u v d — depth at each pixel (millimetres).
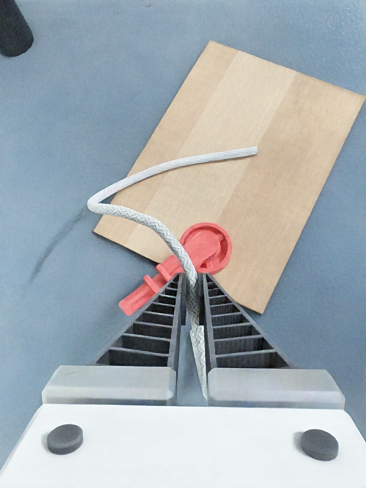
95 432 70
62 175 286
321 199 267
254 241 258
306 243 259
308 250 258
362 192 266
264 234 259
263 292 248
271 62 295
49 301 260
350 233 259
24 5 333
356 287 249
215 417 74
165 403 85
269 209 263
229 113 286
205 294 159
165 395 85
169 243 187
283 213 262
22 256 270
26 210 280
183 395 238
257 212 263
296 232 258
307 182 267
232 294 249
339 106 281
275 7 314
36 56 317
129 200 272
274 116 282
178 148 281
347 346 240
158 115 294
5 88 310
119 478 60
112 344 114
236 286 250
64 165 288
